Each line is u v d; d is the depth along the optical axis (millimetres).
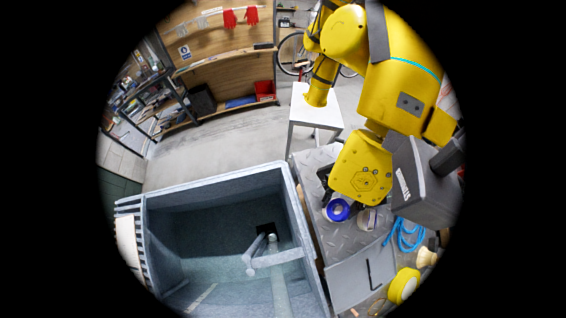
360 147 130
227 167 1172
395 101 72
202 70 943
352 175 150
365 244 203
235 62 1016
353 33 81
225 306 257
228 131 1373
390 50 55
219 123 1432
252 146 1287
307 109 631
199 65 741
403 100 66
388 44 53
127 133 1401
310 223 538
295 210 288
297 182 444
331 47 120
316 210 242
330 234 219
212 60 767
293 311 224
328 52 130
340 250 202
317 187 265
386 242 186
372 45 68
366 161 131
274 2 500
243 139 1324
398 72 59
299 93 699
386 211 235
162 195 285
